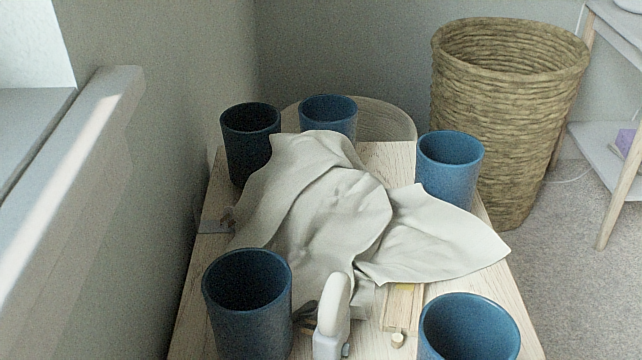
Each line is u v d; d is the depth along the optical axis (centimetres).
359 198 62.5
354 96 164.0
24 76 38.0
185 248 69.0
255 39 158.9
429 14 158.8
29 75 37.9
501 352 45.6
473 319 47.1
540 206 168.3
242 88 127.5
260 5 156.1
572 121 181.4
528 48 154.6
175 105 65.7
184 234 68.7
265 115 73.6
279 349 49.6
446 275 61.1
